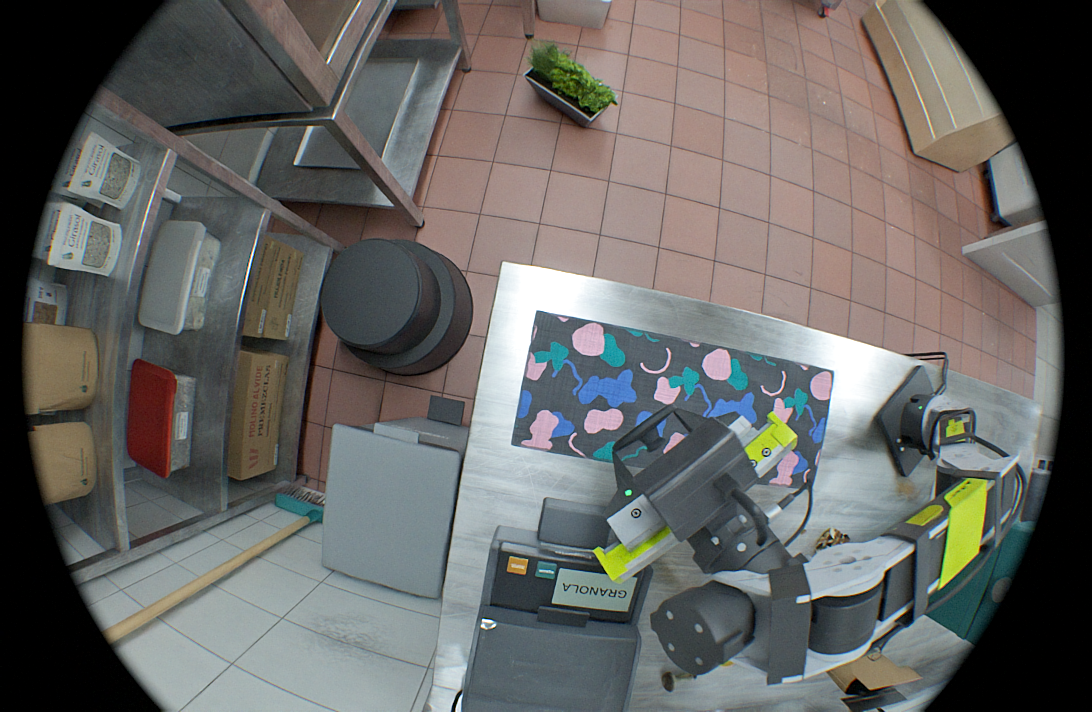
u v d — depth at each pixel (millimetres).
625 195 1530
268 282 1206
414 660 705
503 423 628
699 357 630
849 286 1519
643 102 1544
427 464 925
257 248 986
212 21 395
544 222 1527
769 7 1569
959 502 230
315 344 1515
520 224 1527
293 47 535
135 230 571
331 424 1505
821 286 1519
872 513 621
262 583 789
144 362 845
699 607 244
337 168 1345
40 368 400
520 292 634
